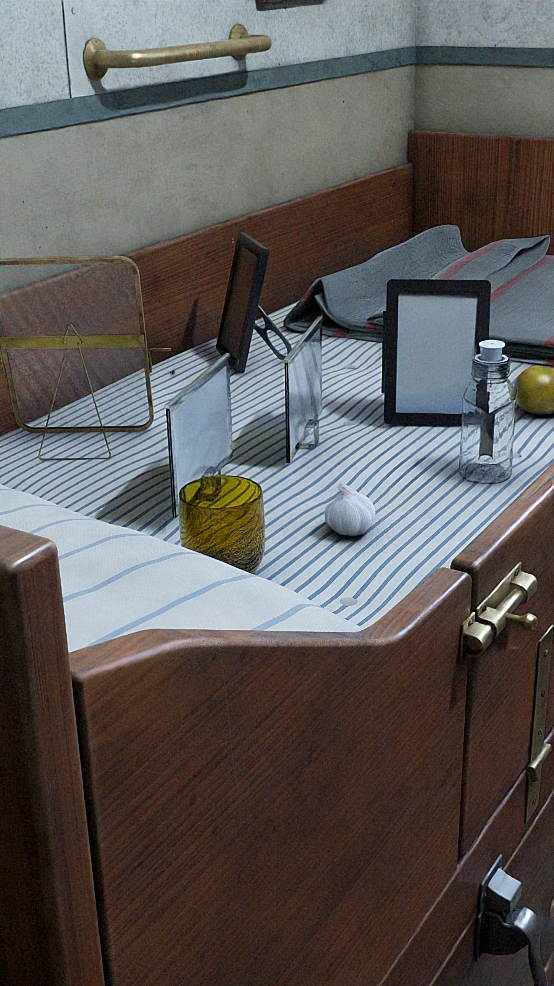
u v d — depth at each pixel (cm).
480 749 92.0
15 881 48.7
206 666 54.5
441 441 142.7
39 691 44.5
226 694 56.6
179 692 52.9
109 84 159.6
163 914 55.6
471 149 230.3
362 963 79.4
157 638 52.2
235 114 185.6
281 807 64.1
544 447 141.8
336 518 118.4
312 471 135.8
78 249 160.9
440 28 228.4
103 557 90.7
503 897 99.5
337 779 69.7
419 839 84.1
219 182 185.5
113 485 132.5
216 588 88.9
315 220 209.2
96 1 154.3
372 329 180.4
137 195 169.2
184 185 178.1
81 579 87.5
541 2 216.9
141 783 51.8
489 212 232.9
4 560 42.3
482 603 85.1
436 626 78.6
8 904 49.6
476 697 88.6
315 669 64.3
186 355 176.0
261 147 193.5
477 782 93.1
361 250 226.0
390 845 79.4
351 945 77.0
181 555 93.2
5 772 46.3
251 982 65.3
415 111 237.1
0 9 140.8
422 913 88.0
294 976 70.1
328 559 115.9
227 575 91.6
